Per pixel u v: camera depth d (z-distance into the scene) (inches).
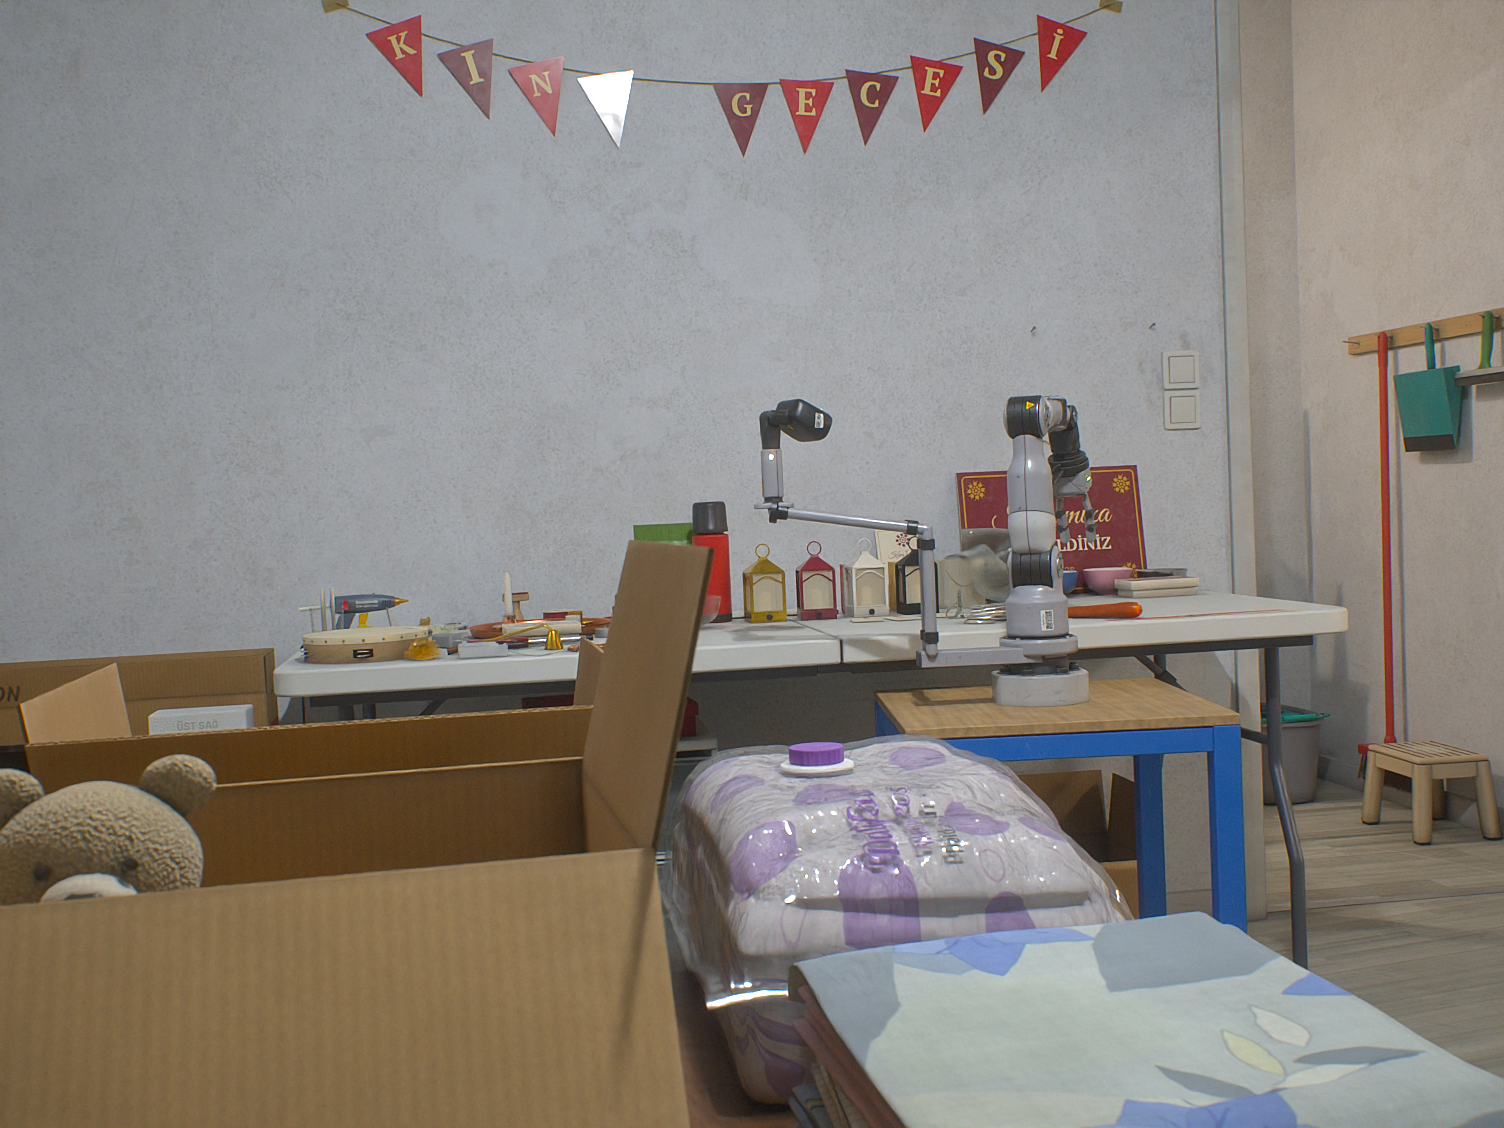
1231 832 92.72
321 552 130.63
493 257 131.85
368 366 130.66
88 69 126.62
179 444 128.67
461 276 131.52
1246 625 110.65
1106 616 112.43
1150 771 109.81
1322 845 170.97
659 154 133.59
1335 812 187.04
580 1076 27.92
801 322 135.91
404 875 29.21
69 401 127.30
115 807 31.94
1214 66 140.60
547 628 111.99
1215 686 142.70
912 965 43.92
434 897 29.08
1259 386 207.82
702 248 134.41
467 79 130.76
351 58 129.59
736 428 135.40
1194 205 140.78
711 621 123.79
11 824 31.97
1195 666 142.35
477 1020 28.13
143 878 31.84
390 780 40.57
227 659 123.00
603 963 28.95
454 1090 27.51
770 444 100.06
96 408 127.62
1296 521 209.26
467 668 102.76
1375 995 121.86
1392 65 184.71
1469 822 176.61
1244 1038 37.70
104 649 128.37
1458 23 172.17
